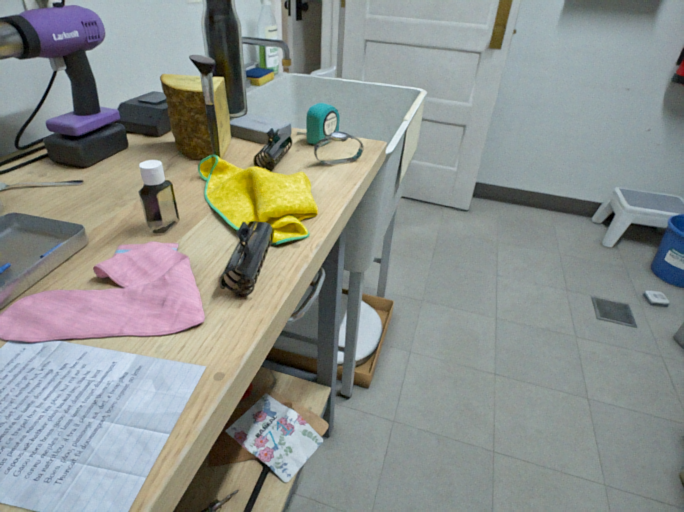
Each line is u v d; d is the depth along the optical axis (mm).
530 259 2091
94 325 381
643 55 1990
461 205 2454
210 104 590
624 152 2237
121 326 383
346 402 1376
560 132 2280
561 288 1912
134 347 367
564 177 2400
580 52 2060
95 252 478
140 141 757
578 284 1941
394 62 2188
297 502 1118
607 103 2141
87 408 316
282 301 425
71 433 299
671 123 2102
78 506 260
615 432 1325
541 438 1298
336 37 2247
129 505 262
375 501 1128
